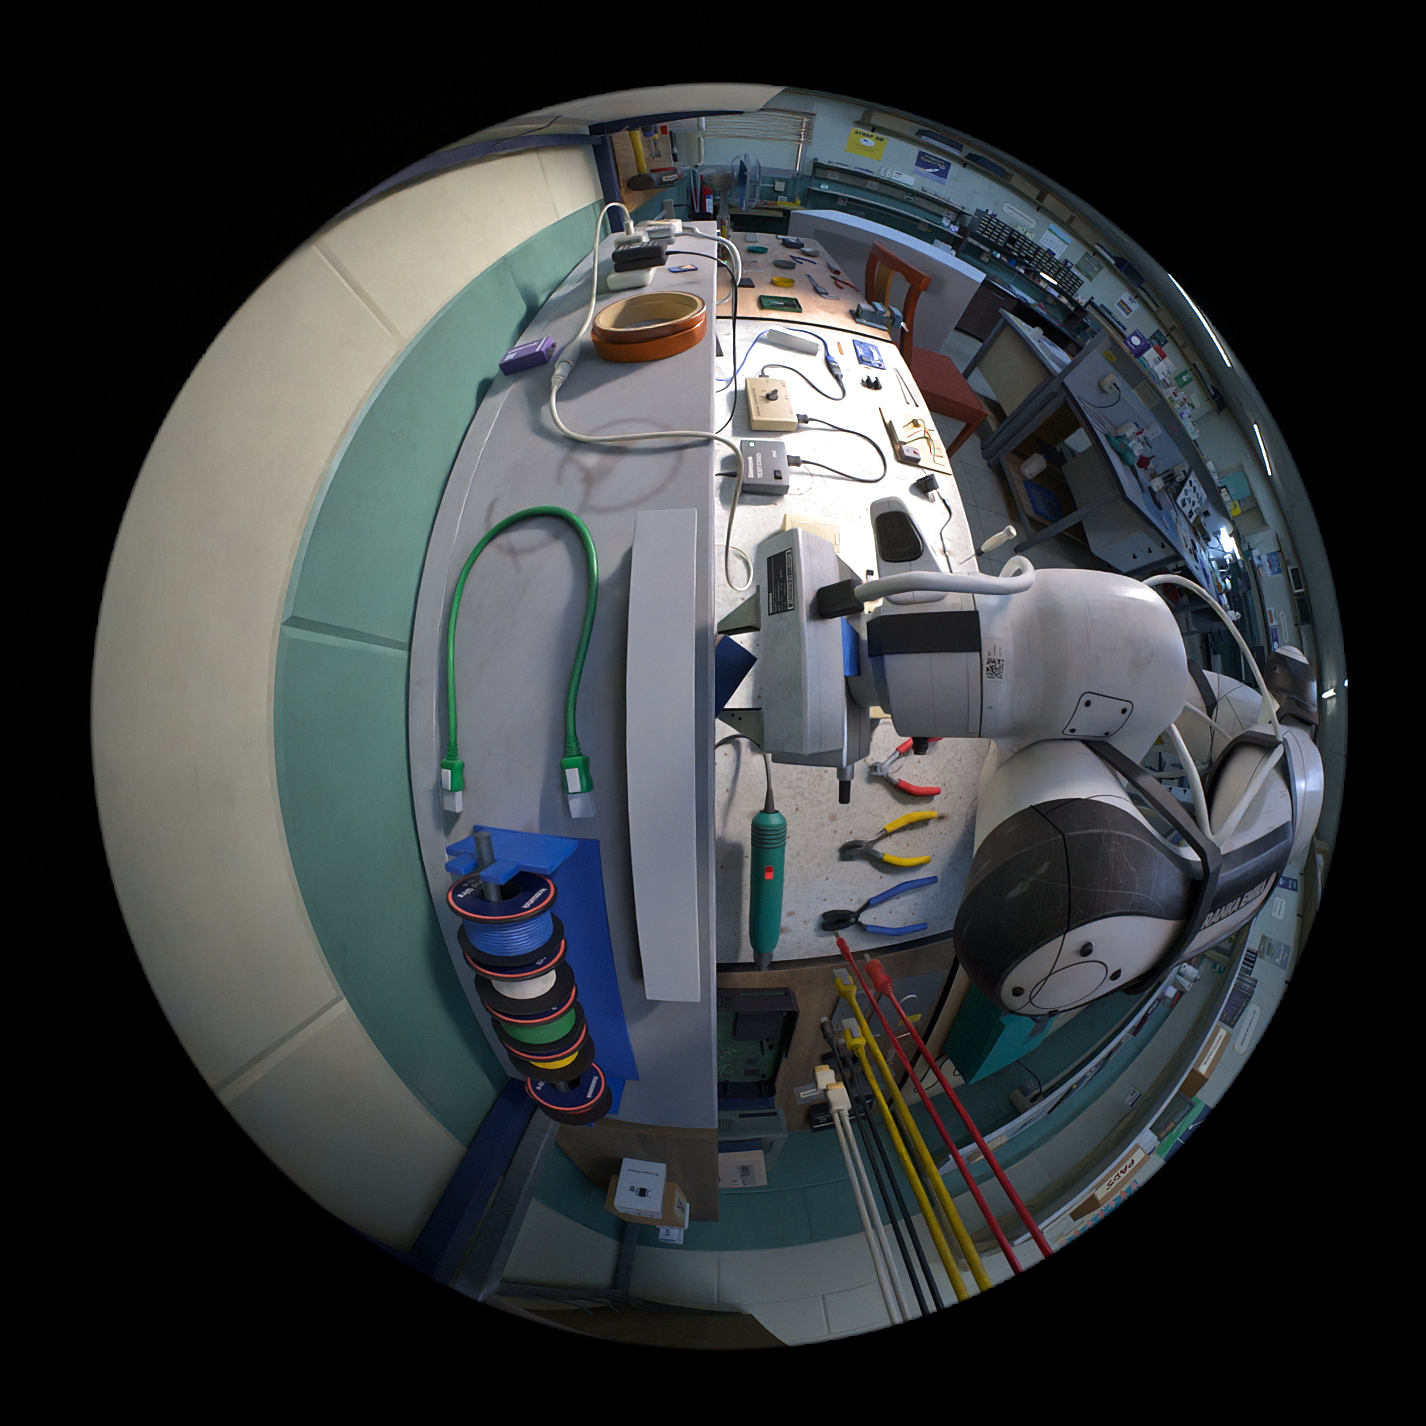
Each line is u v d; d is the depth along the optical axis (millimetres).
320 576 91
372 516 118
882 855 460
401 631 167
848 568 198
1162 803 55
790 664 134
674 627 146
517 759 170
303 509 64
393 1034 89
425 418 127
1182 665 56
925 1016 470
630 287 167
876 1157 317
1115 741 101
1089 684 93
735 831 470
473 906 112
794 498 470
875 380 463
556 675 170
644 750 146
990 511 1270
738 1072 458
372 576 132
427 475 154
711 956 170
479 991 111
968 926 97
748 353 465
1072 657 96
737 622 248
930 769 470
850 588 119
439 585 170
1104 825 63
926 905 470
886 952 477
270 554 52
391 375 75
